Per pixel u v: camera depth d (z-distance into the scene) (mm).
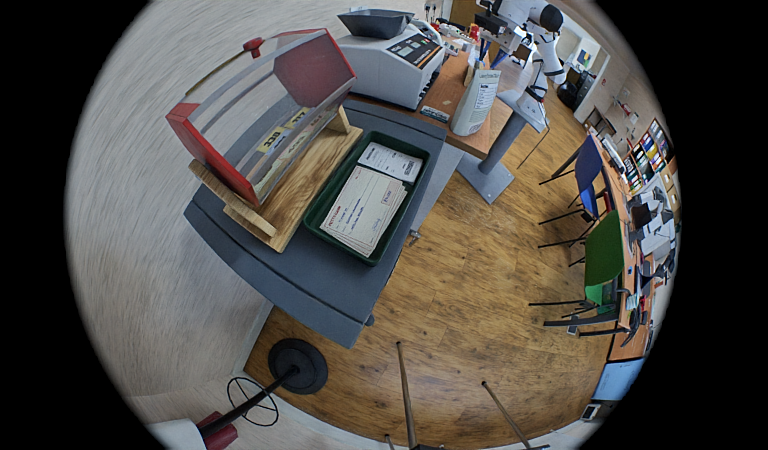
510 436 464
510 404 642
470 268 1088
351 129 367
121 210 142
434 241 1161
